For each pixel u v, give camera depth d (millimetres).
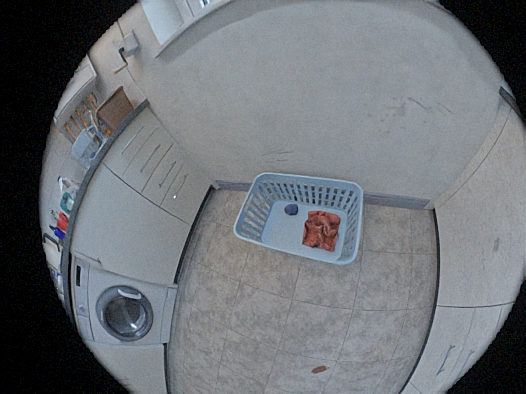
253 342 572
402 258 636
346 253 629
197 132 639
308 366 449
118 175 399
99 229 293
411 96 270
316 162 675
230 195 1122
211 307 714
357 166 622
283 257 807
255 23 195
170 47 214
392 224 746
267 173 792
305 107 439
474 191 284
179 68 310
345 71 292
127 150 425
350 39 201
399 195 701
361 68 267
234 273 811
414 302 487
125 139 397
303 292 687
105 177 324
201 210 1094
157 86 366
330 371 404
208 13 129
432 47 98
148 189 593
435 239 610
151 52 198
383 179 640
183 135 671
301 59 291
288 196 1001
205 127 601
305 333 567
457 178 408
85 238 199
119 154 384
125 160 426
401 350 352
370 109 373
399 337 408
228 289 764
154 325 494
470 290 185
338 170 683
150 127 525
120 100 284
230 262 851
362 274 663
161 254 679
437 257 551
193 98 449
